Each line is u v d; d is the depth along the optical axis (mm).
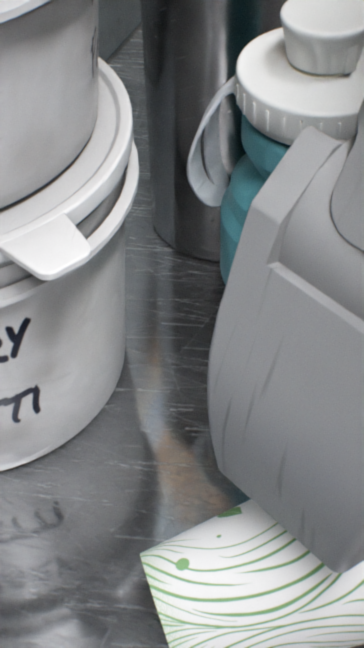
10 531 440
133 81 701
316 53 380
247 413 318
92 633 405
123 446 472
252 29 461
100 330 447
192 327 527
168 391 496
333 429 293
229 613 353
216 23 458
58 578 423
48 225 366
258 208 296
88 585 420
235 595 354
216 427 334
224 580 356
